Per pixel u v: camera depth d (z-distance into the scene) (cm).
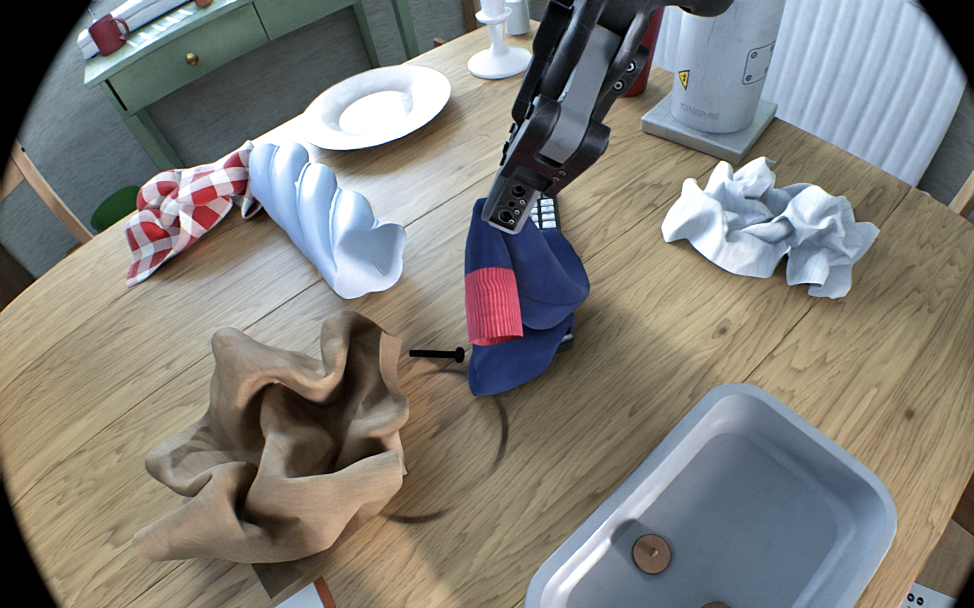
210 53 114.8
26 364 41.7
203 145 167.7
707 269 37.8
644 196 43.7
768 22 36.4
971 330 31.4
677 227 38.9
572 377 33.6
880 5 85.3
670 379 32.6
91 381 39.1
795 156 44.8
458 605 26.0
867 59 95.9
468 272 24.7
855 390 30.3
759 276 36.4
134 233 47.6
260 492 25.2
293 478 24.9
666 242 40.0
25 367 41.5
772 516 26.3
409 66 61.6
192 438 31.7
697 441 29.3
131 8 108.6
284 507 25.1
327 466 29.8
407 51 154.1
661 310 36.0
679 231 39.0
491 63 60.3
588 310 36.9
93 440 35.3
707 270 37.8
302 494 24.6
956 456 26.5
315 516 25.0
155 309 43.3
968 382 29.1
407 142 53.8
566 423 31.7
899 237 37.4
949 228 37.3
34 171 70.4
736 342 33.6
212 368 38.1
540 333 32.2
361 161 52.8
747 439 29.2
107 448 34.7
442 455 31.4
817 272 34.5
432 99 55.9
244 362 28.8
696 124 45.7
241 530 24.1
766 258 37.2
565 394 32.9
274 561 25.5
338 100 59.6
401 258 39.5
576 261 36.4
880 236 37.7
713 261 35.8
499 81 59.6
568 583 25.7
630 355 34.1
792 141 46.2
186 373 38.2
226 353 29.2
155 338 41.0
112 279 47.1
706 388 31.9
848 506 25.4
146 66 106.0
